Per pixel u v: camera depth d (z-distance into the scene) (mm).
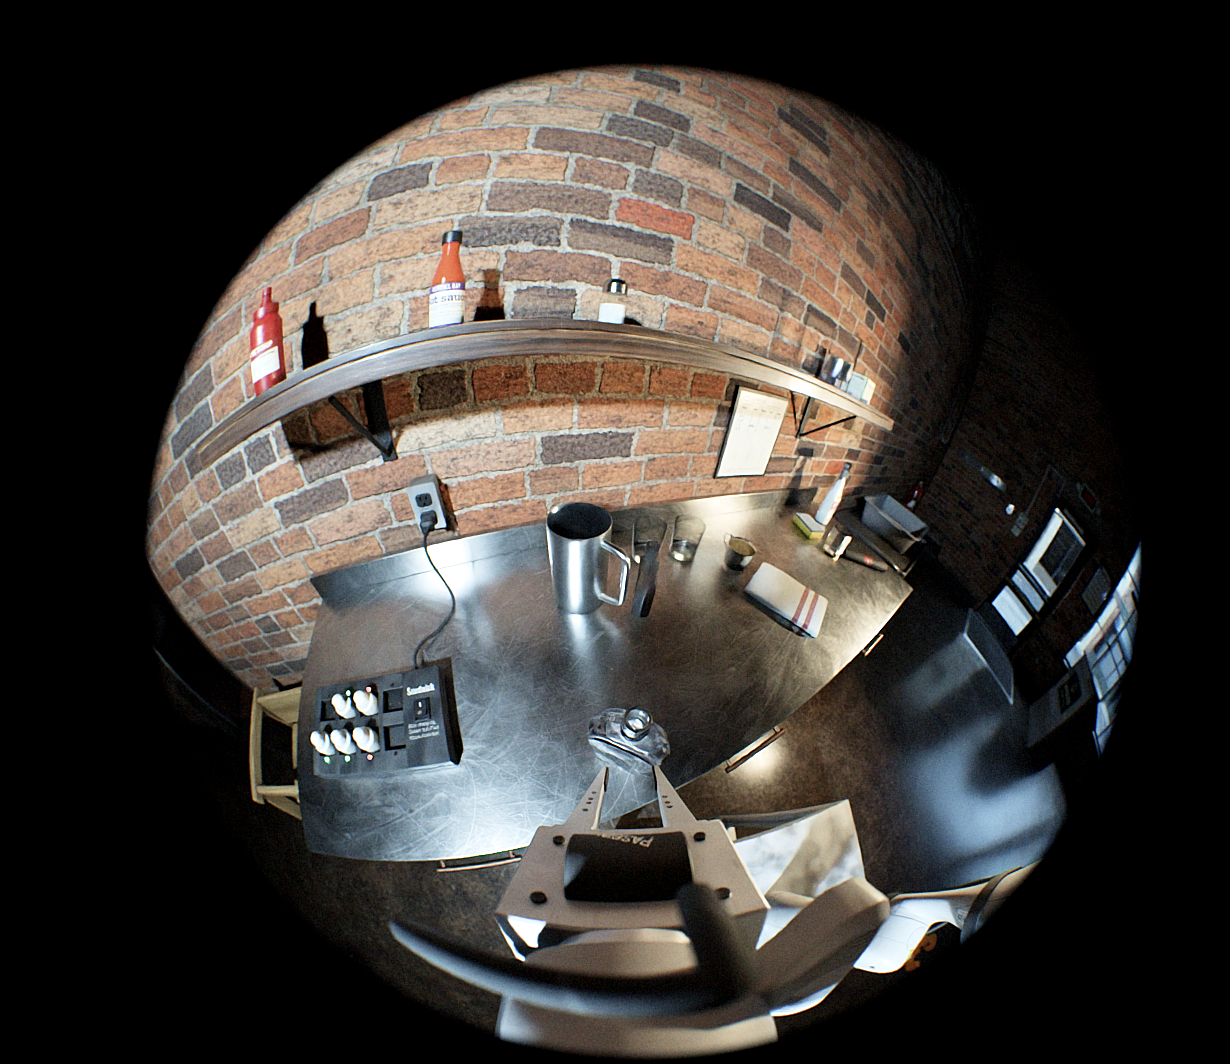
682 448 712
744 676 502
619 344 277
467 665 436
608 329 260
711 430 710
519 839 252
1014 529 1572
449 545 563
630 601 605
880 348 722
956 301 602
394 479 426
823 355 665
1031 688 1162
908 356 815
